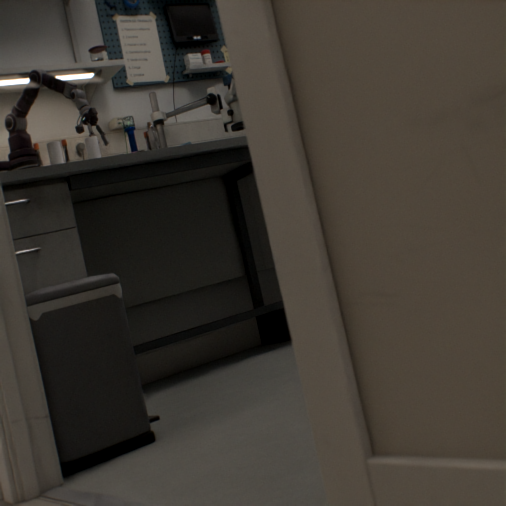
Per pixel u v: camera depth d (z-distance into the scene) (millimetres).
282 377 2254
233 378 2591
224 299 3628
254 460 1292
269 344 3550
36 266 2540
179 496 1194
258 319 3617
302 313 652
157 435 1848
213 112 3385
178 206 3501
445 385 551
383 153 564
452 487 545
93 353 1714
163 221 3448
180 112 3471
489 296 507
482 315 514
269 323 3548
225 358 3476
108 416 1711
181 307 3497
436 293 544
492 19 471
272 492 1066
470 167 503
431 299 549
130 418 1739
